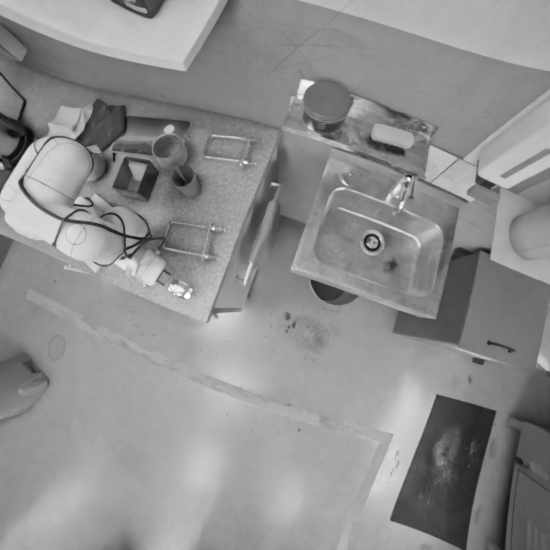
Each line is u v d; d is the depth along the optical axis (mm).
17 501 1440
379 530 1414
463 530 1409
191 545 1404
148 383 1540
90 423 1500
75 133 750
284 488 1455
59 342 1567
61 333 1575
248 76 596
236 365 1557
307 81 552
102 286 1616
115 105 790
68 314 1591
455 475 1450
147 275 620
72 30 366
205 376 1548
